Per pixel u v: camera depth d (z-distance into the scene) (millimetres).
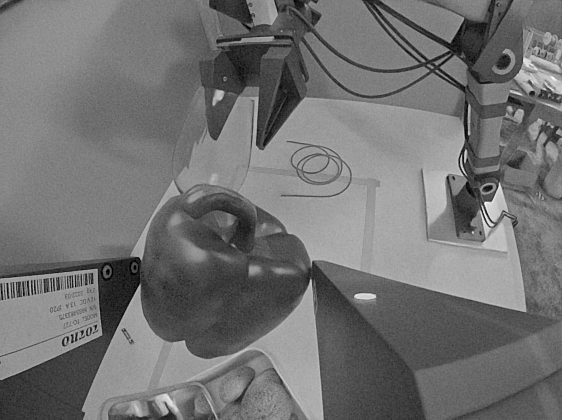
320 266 85
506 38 166
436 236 456
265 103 221
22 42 199
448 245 450
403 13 487
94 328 70
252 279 84
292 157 650
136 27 410
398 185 556
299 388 349
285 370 370
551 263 941
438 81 613
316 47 657
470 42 218
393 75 657
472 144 348
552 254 968
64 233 363
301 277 93
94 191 424
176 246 76
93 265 75
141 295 95
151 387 364
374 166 600
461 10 172
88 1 276
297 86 233
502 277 383
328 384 55
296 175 616
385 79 678
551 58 858
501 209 473
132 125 492
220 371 343
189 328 85
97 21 315
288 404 269
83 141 376
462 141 616
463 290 391
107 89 399
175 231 78
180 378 374
